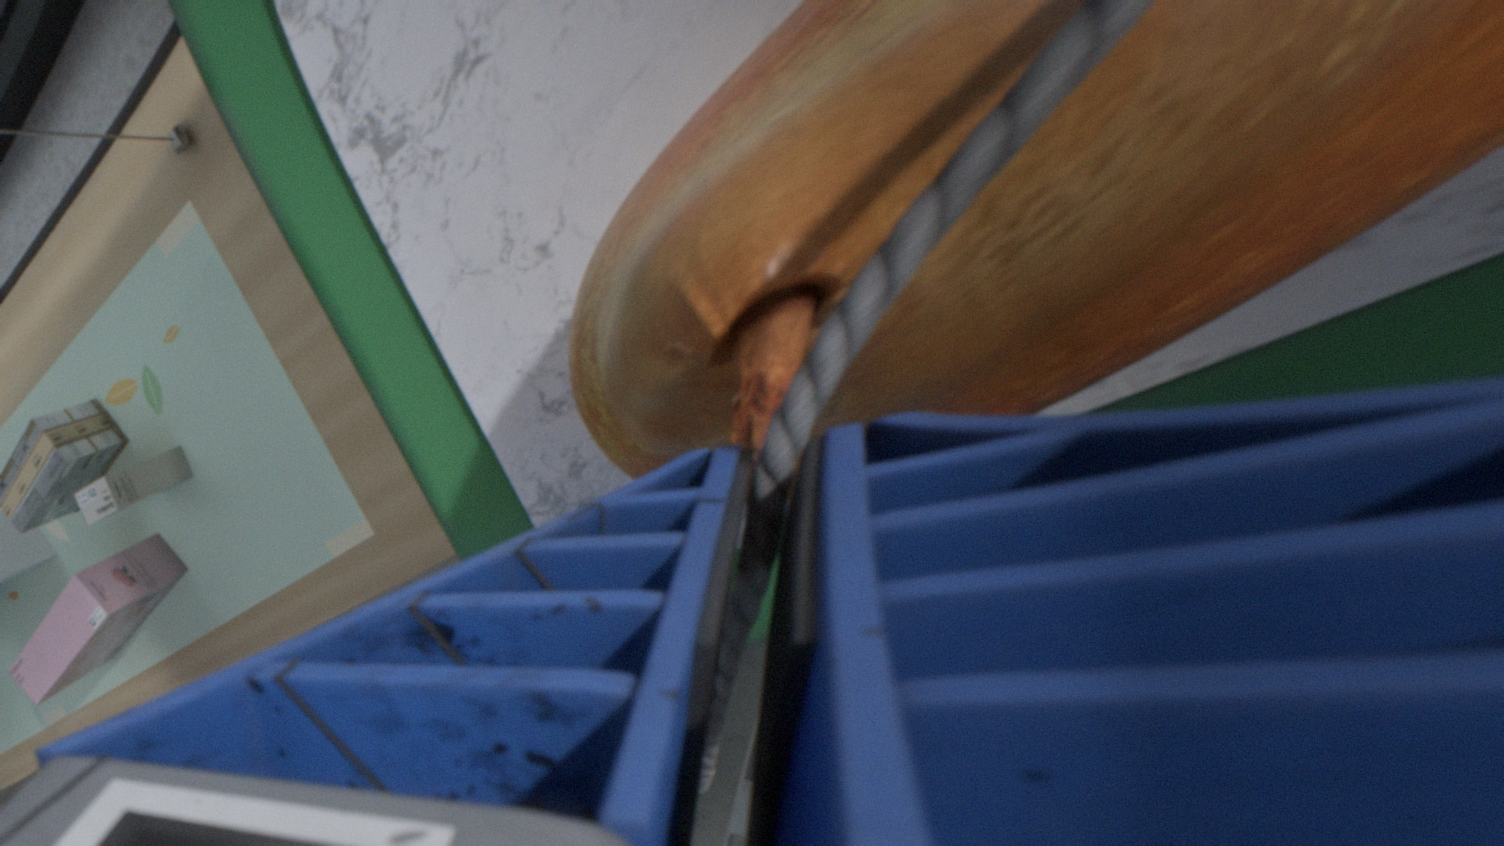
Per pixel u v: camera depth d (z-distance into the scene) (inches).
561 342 8.05
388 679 2.00
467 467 9.19
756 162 3.95
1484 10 4.45
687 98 7.05
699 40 6.96
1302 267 5.19
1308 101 4.25
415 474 9.63
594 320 5.75
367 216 8.65
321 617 37.63
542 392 8.33
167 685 45.42
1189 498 2.08
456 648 2.43
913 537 2.21
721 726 3.78
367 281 8.93
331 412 33.10
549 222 7.72
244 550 38.42
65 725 52.57
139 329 36.50
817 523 2.41
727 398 4.40
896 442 2.96
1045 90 2.83
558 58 7.33
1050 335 4.78
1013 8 3.78
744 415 3.62
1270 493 2.06
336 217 8.82
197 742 2.21
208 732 2.22
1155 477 2.09
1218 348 6.64
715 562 2.32
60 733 53.28
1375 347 6.62
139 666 46.03
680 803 2.17
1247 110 4.11
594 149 7.38
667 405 4.68
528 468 8.73
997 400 5.17
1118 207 4.11
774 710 1.99
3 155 36.39
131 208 34.19
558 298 7.91
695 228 4.03
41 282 38.43
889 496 2.60
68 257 36.99
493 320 8.30
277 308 32.50
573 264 7.74
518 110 7.55
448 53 7.69
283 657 2.28
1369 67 4.33
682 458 3.28
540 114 7.49
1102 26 2.82
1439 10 4.34
